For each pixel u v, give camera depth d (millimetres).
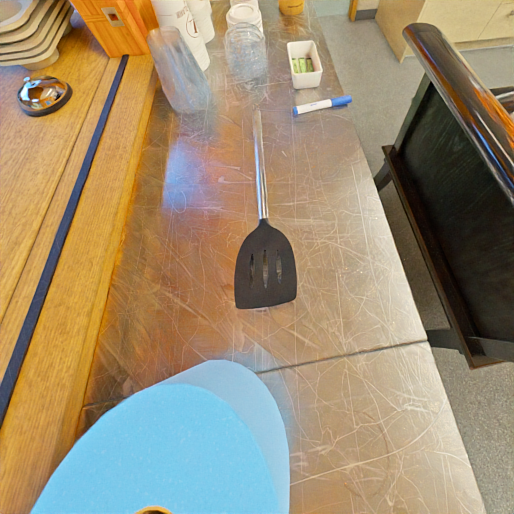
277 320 385
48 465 258
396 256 434
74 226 392
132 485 193
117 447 203
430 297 1128
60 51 636
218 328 380
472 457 869
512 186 344
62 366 301
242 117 606
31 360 304
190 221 469
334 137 572
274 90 655
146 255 437
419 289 1145
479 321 640
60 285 348
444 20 1746
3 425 274
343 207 482
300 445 315
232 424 210
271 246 425
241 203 488
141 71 589
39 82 507
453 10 1694
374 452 311
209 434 207
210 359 360
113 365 357
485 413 927
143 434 207
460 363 1004
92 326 330
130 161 458
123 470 197
